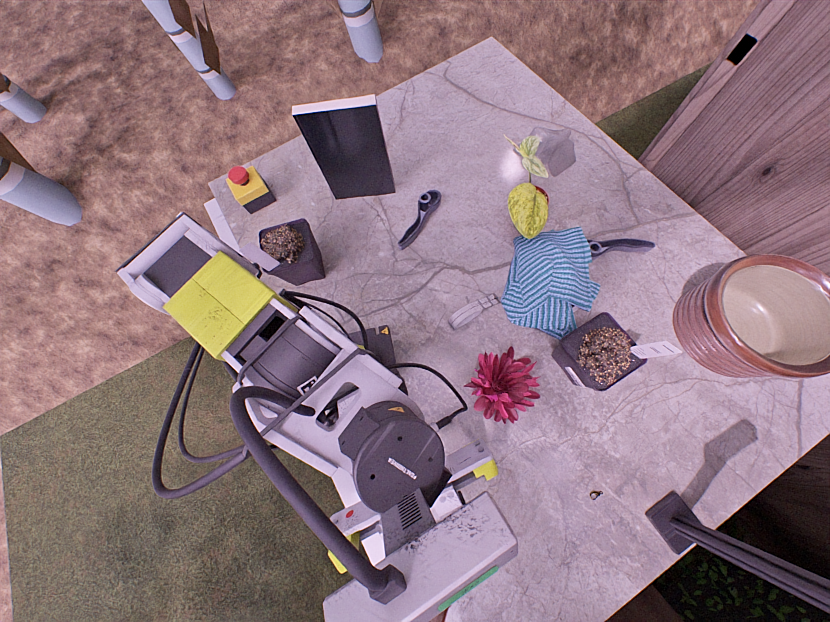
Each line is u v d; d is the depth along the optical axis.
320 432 0.202
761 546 1.087
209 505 1.268
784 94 0.504
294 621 1.127
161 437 0.283
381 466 0.172
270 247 0.531
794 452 0.480
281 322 0.270
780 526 0.966
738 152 0.594
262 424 0.186
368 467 0.169
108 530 1.265
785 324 0.517
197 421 1.382
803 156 0.520
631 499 0.475
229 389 1.419
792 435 0.487
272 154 0.750
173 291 0.257
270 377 0.210
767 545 1.058
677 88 1.815
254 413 0.191
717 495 0.469
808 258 0.581
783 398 0.505
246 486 1.282
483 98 0.762
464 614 0.443
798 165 0.531
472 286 0.605
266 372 0.210
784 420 0.495
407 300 0.604
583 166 0.678
